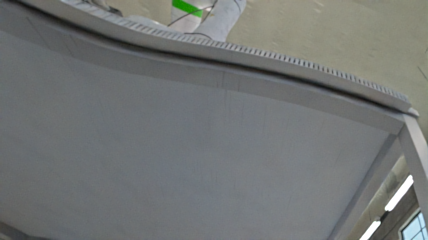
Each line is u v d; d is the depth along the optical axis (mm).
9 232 1140
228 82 548
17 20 437
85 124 657
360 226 8251
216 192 929
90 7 456
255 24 3826
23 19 434
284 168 837
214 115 670
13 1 444
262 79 547
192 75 525
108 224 1112
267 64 546
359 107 605
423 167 532
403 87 4756
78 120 646
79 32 460
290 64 548
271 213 1027
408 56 4271
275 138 741
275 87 565
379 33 3970
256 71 559
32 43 500
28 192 917
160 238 1202
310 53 4294
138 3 3475
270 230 1123
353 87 593
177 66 503
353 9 3655
